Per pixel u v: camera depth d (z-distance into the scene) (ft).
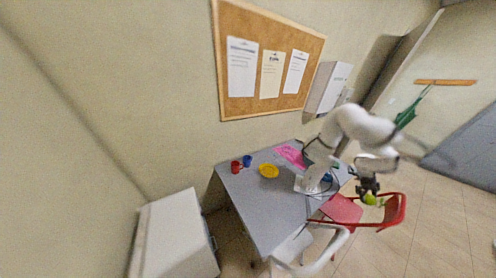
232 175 2.918
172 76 1.766
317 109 3.719
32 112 1.020
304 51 2.771
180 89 1.902
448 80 6.330
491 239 3.870
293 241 2.465
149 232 1.614
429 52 6.608
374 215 4.439
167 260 1.376
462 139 5.786
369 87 6.474
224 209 4.437
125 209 1.815
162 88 1.775
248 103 2.681
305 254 3.366
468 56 5.793
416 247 3.603
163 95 1.825
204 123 2.420
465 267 3.243
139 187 2.381
